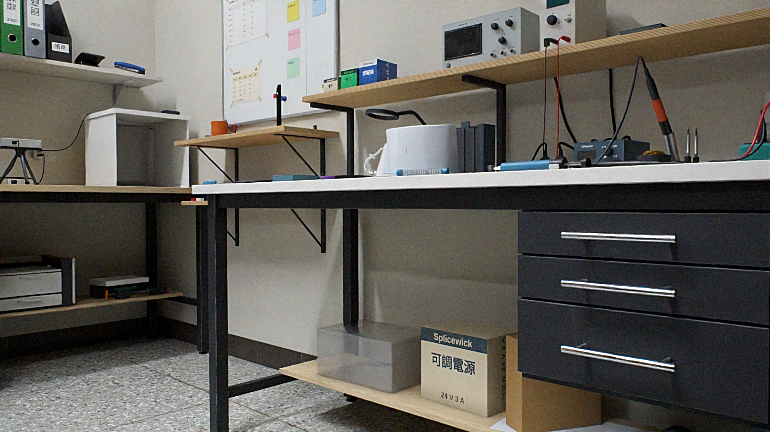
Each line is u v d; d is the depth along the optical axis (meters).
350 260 2.095
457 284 1.884
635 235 0.868
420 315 1.988
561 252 0.993
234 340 2.738
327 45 2.254
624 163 0.922
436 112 1.927
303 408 2.048
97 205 2.998
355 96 1.911
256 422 1.918
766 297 0.797
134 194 2.555
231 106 2.692
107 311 3.040
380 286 2.109
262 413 2.000
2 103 2.695
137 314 3.151
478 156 1.501
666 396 0.885
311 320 2.367
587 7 1.440
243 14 2.617
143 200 2.583
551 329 1.008
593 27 1.465
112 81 2.956
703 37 1.241
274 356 2.535
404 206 1.238
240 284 2.696
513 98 1.736
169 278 3.138
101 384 2.328
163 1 3.127
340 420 1.933
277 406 2.069
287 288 2.466
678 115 1.434
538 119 1.684
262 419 1.945
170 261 3.127
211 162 2.841
